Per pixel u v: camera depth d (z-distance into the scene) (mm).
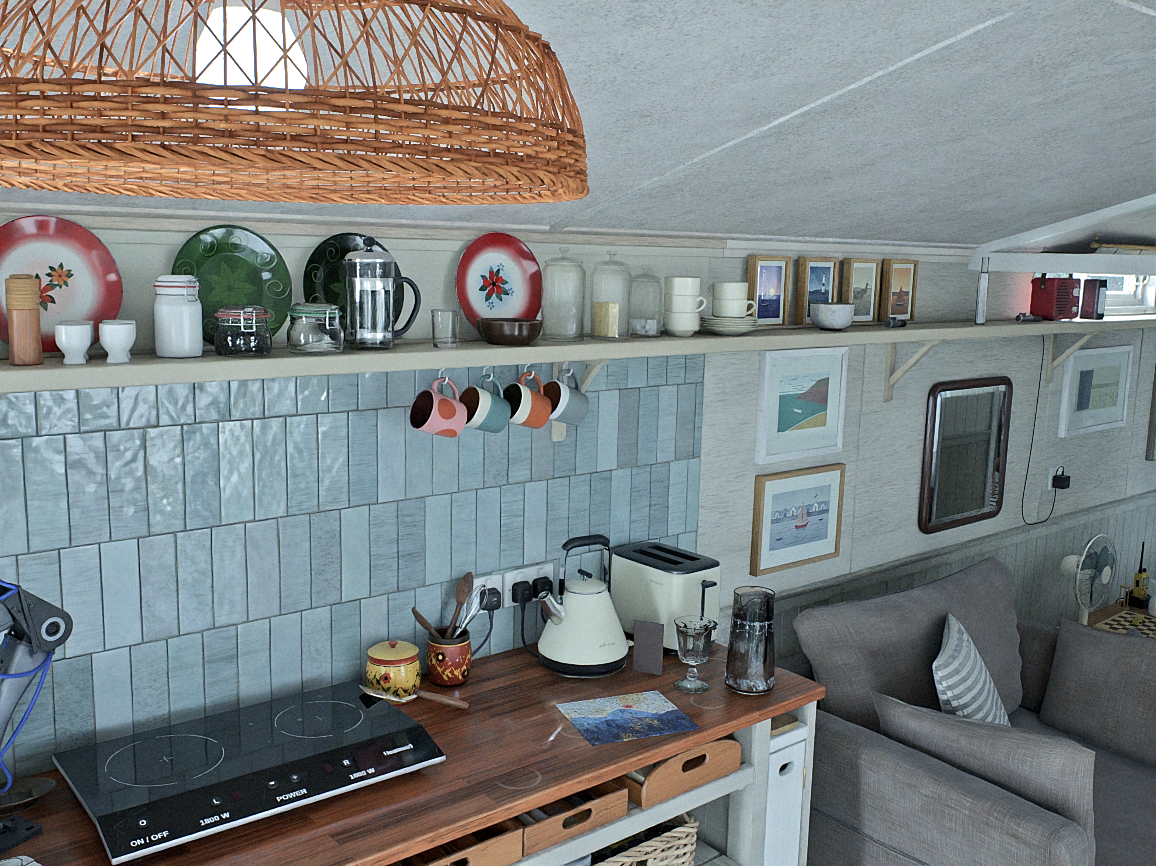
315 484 2200
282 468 2150
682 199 2387
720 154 2057
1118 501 4578
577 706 2275
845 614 2922
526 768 2000
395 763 1917
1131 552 4764
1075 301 3804
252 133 426
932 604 3130
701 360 2868
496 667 2482
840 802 2694
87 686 1967
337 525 2246
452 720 2197
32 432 1848
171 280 1821
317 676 2266
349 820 1803
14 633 1723
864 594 3498
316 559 2226
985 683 2849
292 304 2121
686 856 2235
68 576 1919
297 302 2127
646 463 2792
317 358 1931
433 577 2417
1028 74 1886
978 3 1535
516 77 666
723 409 2958
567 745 2097
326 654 2273
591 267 2590
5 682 1662
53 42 1236
